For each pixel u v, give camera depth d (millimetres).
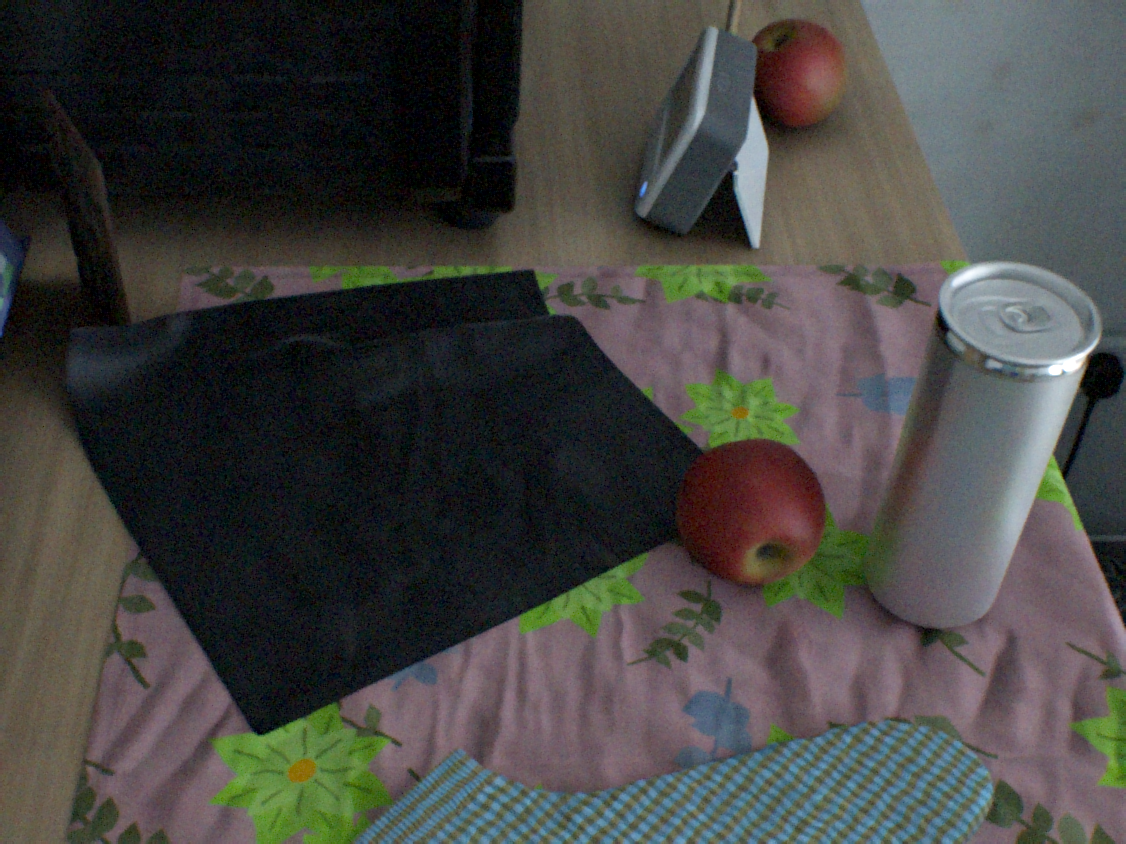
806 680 636
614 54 990
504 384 759
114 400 743
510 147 802
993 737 619
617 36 1006
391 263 829
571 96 953
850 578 677
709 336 791
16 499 699
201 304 799
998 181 1480
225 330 782
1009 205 1500
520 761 605
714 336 792
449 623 652
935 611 644
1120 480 1787
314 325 788
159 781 594
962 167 1466
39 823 580
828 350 786
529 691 629
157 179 796
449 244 843
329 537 685
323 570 671
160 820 582
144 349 760
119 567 671
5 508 694
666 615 659
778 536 631
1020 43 1374
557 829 578
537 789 596
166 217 853
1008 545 622
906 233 861
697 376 769
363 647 641
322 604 657
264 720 614
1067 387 560
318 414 741
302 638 644
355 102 767
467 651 643
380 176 800
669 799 589
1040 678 640
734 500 632
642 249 844
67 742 606
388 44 745
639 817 583
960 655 648
